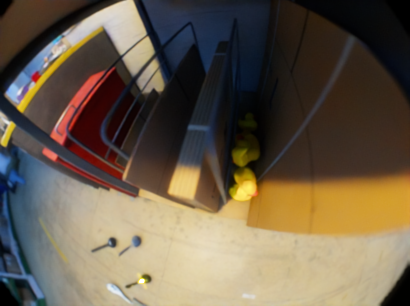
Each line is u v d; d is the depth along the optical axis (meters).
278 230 0.207
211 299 0.434
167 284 0.503
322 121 0.137
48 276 0.466
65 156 0.282
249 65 0.681
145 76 0.905
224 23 0.500
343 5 0.067
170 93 0.357
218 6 0.424
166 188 0.367
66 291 0.418
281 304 0.334
